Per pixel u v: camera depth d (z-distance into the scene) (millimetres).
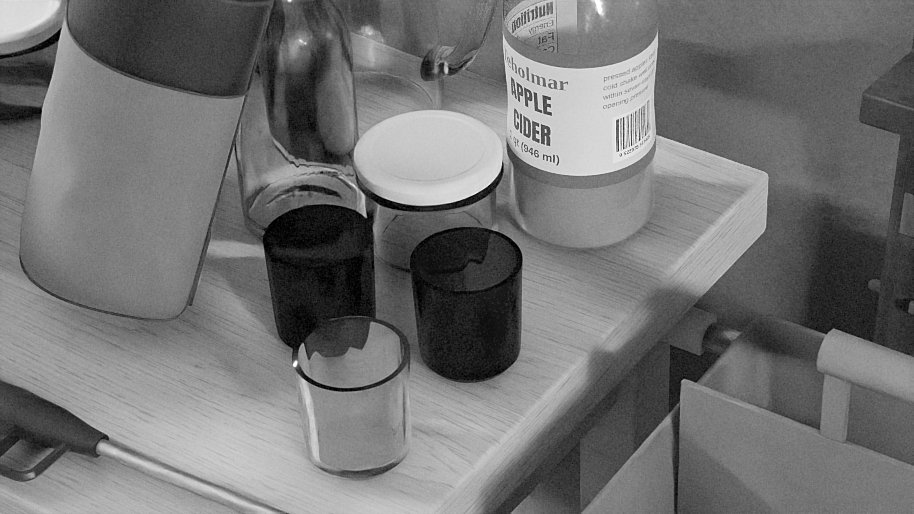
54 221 1217
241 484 1178
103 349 1271
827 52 1394
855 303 1487
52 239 1223
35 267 1243
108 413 1227
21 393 1213
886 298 1409
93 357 1266
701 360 1599
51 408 1203
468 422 1210
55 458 1183
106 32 1148
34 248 1237
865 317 1489
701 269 1342
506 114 1443
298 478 1180
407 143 1307
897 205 1373
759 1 1404
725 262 1369
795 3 1388
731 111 1463
